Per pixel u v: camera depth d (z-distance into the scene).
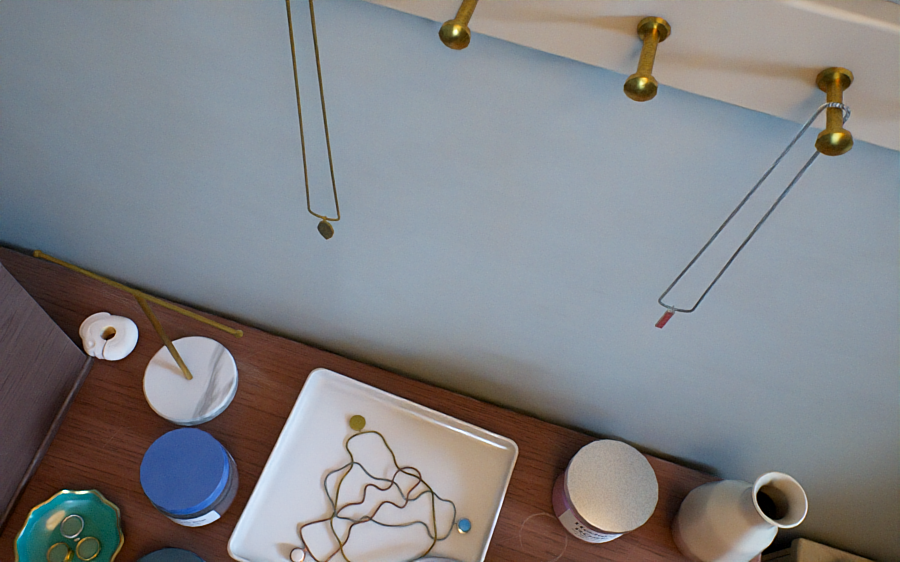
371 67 0.411
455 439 0.737
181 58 0.455
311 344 0.813
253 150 0.518
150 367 0.737
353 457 0.722
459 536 0.696
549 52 0.342
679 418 0.685
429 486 0.712
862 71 0.301
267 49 0.424
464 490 0.715
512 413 0.757
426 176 0.482
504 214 0.492
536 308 0.589
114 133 0.556
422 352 0.737
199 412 0.720
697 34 0.310
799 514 0.571
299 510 0.697
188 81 0.472
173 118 0.514
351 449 0.726
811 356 0.526
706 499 0.638
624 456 0.664
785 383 0.570
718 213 0.427
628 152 0.406
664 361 0.599
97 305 0.780
